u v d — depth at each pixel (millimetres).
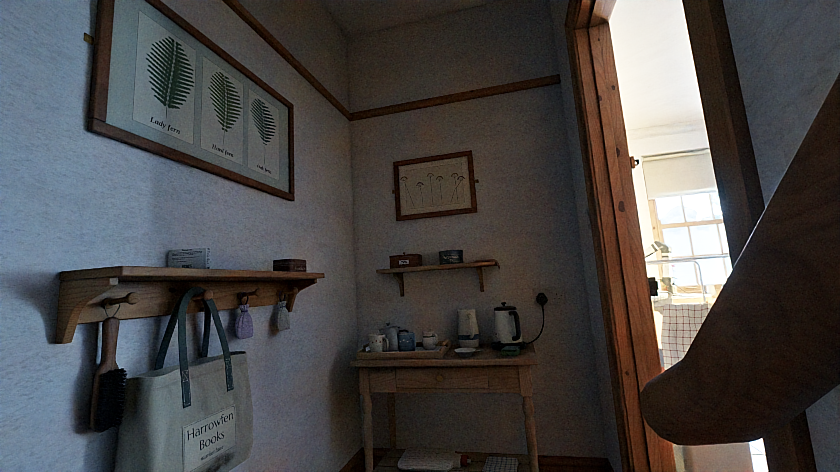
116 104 883
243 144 1305
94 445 778
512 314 1644
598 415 1737
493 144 2027
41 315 713
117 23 904
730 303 127
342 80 2218
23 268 694
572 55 1526
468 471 1604
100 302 800
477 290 1949
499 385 1493
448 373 1549
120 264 867
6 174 682
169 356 965
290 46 1687
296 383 1487
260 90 1427
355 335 2055
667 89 3286
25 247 699
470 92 2082
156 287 929
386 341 1674
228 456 977
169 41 1045
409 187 2107
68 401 742
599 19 1442
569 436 1756
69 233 772
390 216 2124
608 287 1348
